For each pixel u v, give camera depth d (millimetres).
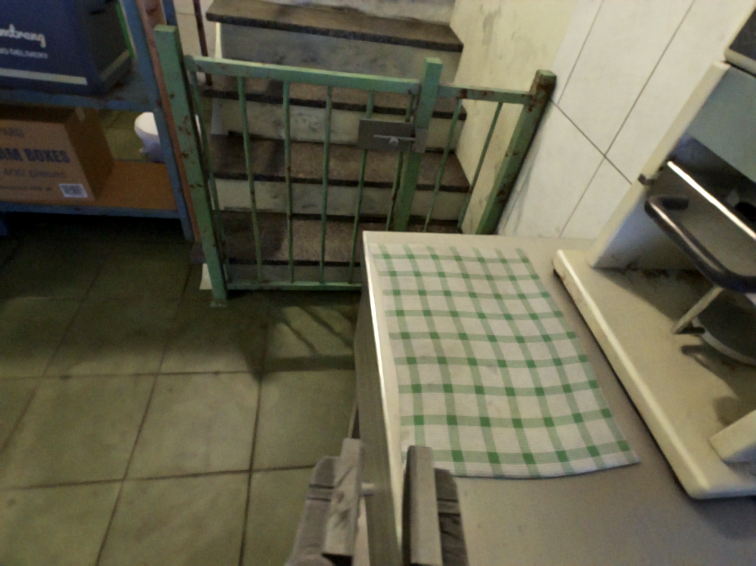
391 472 300
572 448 330
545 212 1091
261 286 1445
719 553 293
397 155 1688
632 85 807
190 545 961
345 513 99
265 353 1347
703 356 385
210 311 1435
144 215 1559
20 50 1165
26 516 961
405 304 415
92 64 1216
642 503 309
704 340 400
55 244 1556
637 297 431
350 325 1476
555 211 1047
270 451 1131
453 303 426
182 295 1471
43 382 1183
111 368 1239
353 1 1781
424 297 427
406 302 417
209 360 1301
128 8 1107
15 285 1403
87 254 1543
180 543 962
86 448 1077
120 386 1204
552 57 1075
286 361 1336
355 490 106
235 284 1424
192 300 1458
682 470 313
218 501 1031
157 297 1447
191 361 1290
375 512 370
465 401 347
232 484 1062
